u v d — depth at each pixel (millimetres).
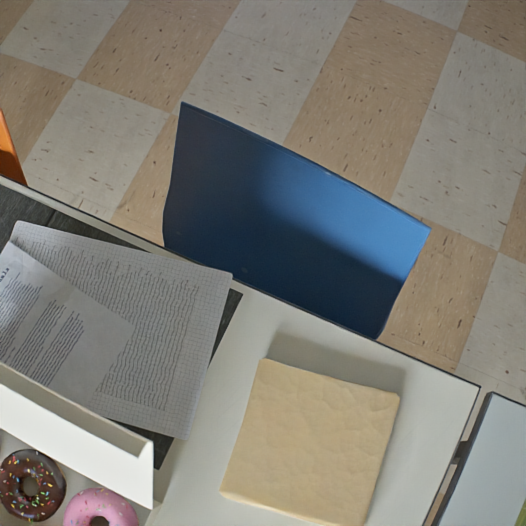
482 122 1688
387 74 1726
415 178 1641
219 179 885
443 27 1775
